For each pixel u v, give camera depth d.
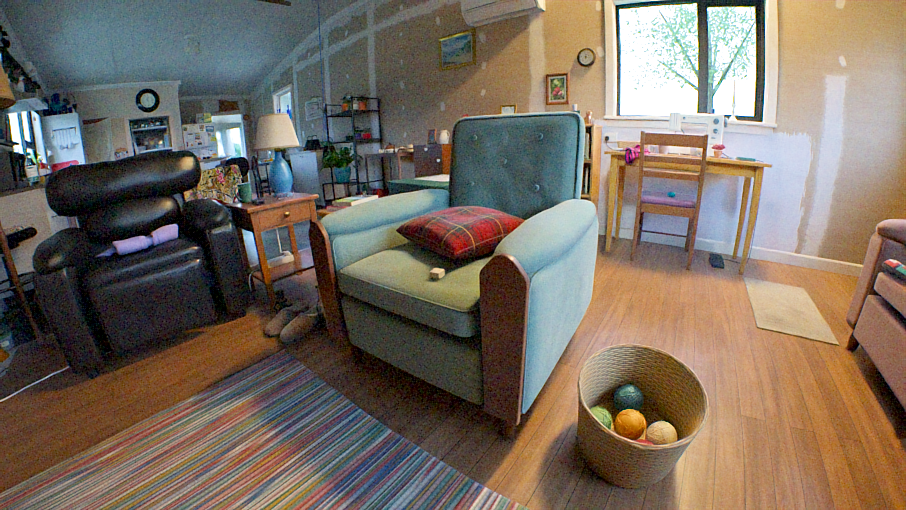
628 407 0.842
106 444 0.614
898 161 1.263
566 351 1.221
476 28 2.922
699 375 0.998
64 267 0.764
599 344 1.249
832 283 1.534
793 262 1.874
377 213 1.103
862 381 0.761
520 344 0.651
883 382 0.719
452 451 0.798
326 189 4.647
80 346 0.807
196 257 1.206
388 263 0.960
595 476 0.693
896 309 0.643
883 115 1.263
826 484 0.493
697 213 1.831
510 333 0.657
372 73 3.927
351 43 4.027
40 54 2.008
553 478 0.702
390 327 0.895
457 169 1.426
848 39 1.274
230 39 3.828
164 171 1.451
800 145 1.682
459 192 1.430
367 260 1.008
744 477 0.595
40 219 1.333
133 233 1.330
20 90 1.409
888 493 0.392
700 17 1.886
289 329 1.289
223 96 6.000
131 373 0.951
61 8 1.650
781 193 1.843
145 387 0.895
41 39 1.822
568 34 2.453
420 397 1.005
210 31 3.415
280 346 1.253
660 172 1.889
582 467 0.724
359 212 1.055
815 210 1.713
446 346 0.787
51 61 2.241
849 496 0.438
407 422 0.899
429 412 0.941
